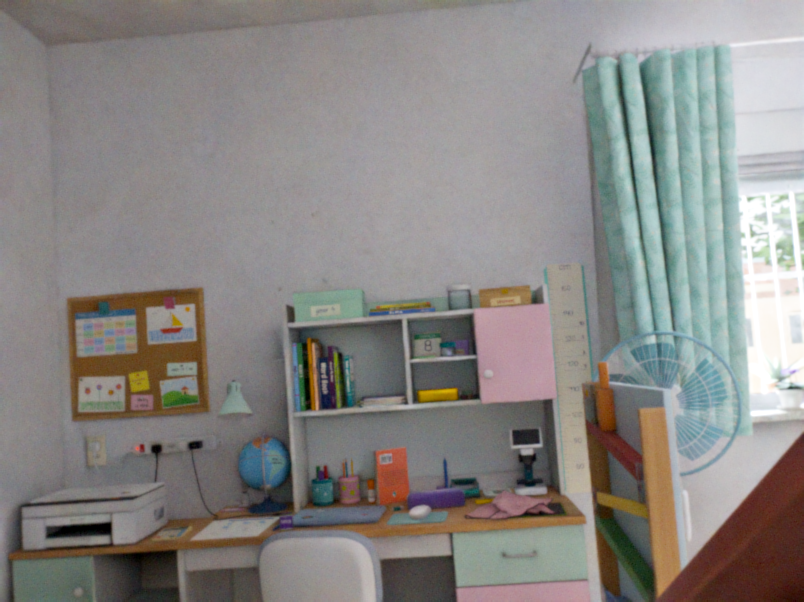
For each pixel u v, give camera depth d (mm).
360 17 3141
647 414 880
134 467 3056
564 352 2998
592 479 1210
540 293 2838
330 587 2096
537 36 3098
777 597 201
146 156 3146
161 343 3071
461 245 3053
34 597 2599
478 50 3106
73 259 3130
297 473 2780
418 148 3090
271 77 3142
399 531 2376
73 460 3071
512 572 2369
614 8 3090
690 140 2625
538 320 2740
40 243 3022
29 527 2617
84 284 3120
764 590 194
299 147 3115
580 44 3086
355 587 2085
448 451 2972
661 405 897
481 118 3085
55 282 3118
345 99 3120
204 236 3109
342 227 3083
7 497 2663
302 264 3080
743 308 2592
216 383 3064
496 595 2366
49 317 3048
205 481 3038
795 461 131
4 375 2702
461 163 3076
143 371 3067
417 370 3000
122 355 3077
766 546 160
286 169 3112
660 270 2591
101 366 3078
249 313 3077
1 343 2698
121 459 3061
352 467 2913
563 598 2355
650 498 874
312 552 2089
